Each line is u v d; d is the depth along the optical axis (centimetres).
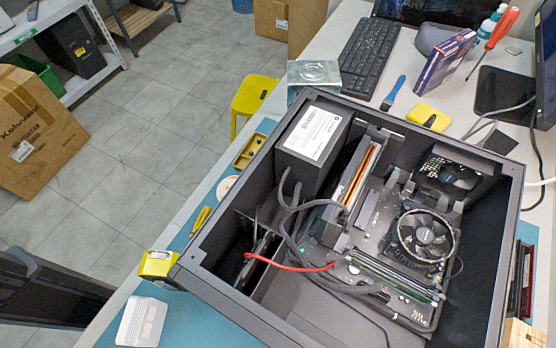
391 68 82.3
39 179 160.0
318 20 167.3
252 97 132.8
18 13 162.4
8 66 143.4
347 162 61.7
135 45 233.3
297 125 49.5
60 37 171.1
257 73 211.0
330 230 45.9
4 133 136.4
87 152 176.4
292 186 54.9
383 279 47.5
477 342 33.9
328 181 60.8
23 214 155.1
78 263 140.2
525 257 51.4
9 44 149.5
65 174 168.2
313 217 54.4
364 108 49.2
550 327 46.6
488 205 47.3
